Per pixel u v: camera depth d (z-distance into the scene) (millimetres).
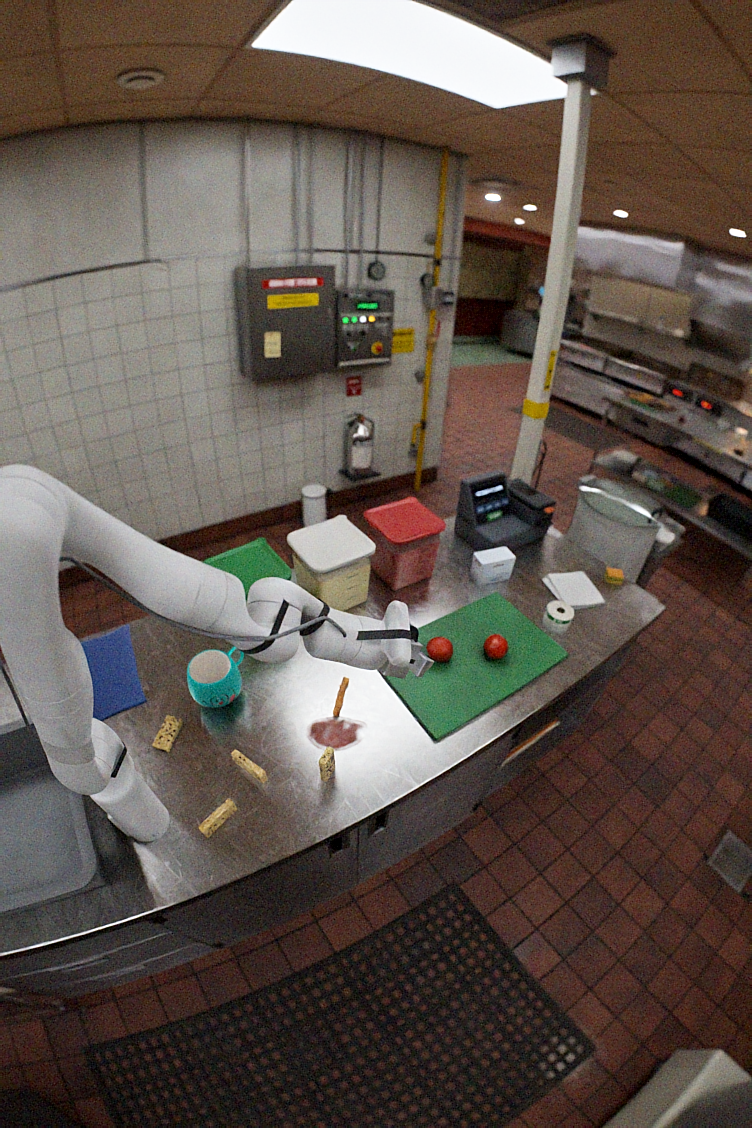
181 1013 900
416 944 1180
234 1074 755
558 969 1074
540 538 1594
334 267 2224
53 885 488
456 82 1205
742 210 1888
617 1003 932
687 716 1948
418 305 2878
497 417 5407
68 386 1982
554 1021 920
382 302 2587
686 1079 520
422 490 3731
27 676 364
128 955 723
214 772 833
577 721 1769
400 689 1027
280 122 1752
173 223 1825
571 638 1191
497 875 1390
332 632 566
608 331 5783
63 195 1442
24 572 298
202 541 2968
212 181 1792
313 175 1984
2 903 434
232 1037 861
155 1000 917
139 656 1063
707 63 610
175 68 972
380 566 1341
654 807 1566
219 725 927
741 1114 278
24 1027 685
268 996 998
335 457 3219
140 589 411
